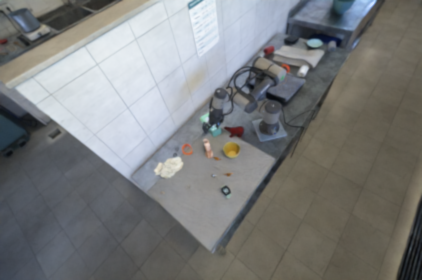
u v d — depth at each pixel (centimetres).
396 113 219.1
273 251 161.9
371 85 246.2
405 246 152.2
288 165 201.8
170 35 96.5
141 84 97.1
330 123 223.2
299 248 160.6
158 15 86.7
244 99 93.2
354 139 208.2
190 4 96.5
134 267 168.7
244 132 128.6
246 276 154.9
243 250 165.1
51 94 69.7
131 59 86.8
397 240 155.0
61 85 70.7
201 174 115.8
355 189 180.3
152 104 109.0
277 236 167.5
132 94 95.8
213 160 120.0
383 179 181.9
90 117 84.9
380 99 232.5
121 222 191.8
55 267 177.0
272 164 113.5
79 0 289.0
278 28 186.9
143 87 98.9
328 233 163.8
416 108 219.2
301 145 212.5
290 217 174.4
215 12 112.3
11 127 255.3
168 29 94.1
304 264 154.3
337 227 165.4
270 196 186.8
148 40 88.7
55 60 65.3
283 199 183.7
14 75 60.8
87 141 89.2
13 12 227.7
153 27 87.6
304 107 133.6
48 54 65.5
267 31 172.6
